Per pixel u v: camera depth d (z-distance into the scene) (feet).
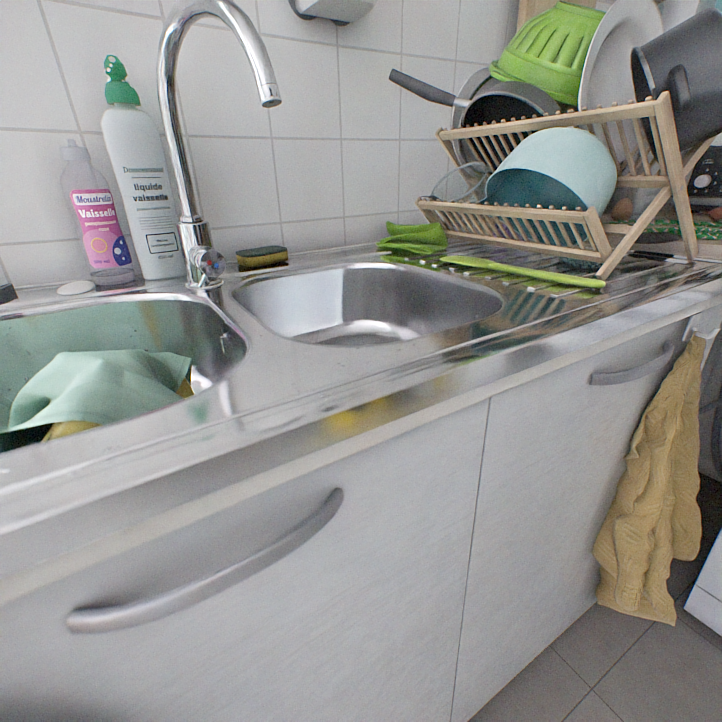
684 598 3.566
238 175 2.483
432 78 2.941
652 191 3.873
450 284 2.217
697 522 2.733
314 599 1.322
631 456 2.353
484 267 2.362
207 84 2.246
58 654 0.908
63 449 0.902
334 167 2.785
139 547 0.917
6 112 1.896
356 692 1.684
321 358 1.295
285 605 1.256
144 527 0.844
